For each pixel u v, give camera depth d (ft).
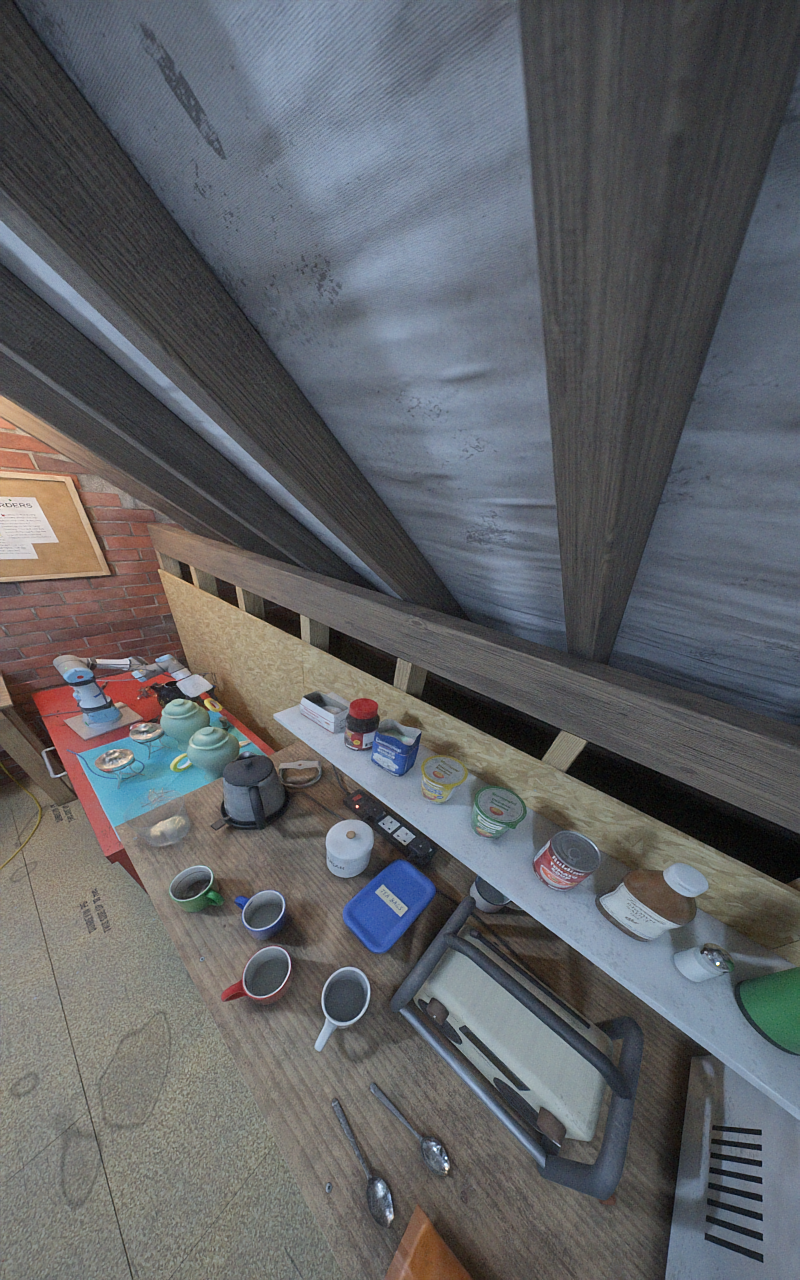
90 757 4.272
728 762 1.545
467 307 0.795
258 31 0.547
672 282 0.455
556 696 1.964
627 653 2.414
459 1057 1.912
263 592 3.726
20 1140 2.808
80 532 4.771
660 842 1.877
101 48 0.663
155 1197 2.641
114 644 5.855
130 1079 3.139
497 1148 1.653
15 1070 3.126
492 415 1.039
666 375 0.599
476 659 2.226
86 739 4.526
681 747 1.646
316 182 0.693
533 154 0.375
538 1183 1.578
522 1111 1.639
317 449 1.505
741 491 0.921
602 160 0.358
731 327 0.635
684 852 1.812
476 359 0.898
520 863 2.026
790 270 0.544
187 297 1.007
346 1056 1.877
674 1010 1.480
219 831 3.000
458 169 0.597
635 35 0.292
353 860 2.529
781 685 1.823
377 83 0.546
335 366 1.143
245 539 4.008
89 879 4.618
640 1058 1.542
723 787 1.599
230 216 0.846
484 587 2.432
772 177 0.476
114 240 0.871
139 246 0.902
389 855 2.944
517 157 0.558
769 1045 1.406
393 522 2.047
